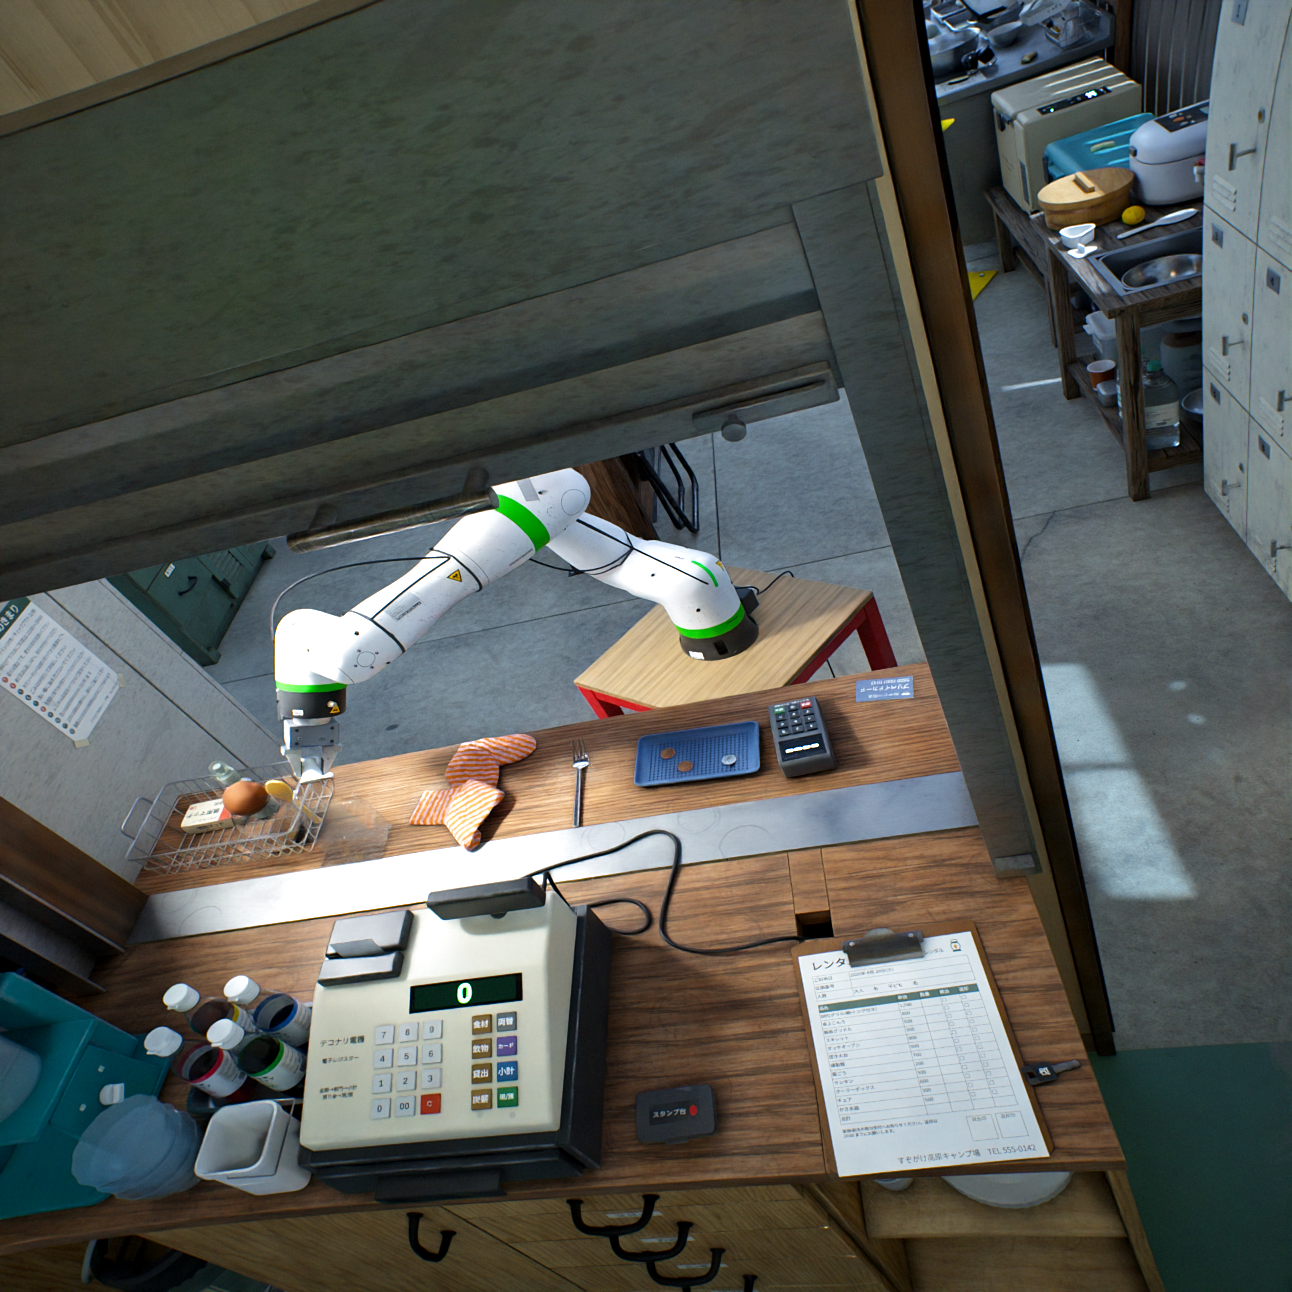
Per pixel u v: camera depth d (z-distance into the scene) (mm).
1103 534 3126
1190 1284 1726
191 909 1826
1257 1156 1816
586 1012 1340
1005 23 4492
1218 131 2265
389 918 1408
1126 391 2914
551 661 3488
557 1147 1200
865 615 2109
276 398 880
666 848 1597
